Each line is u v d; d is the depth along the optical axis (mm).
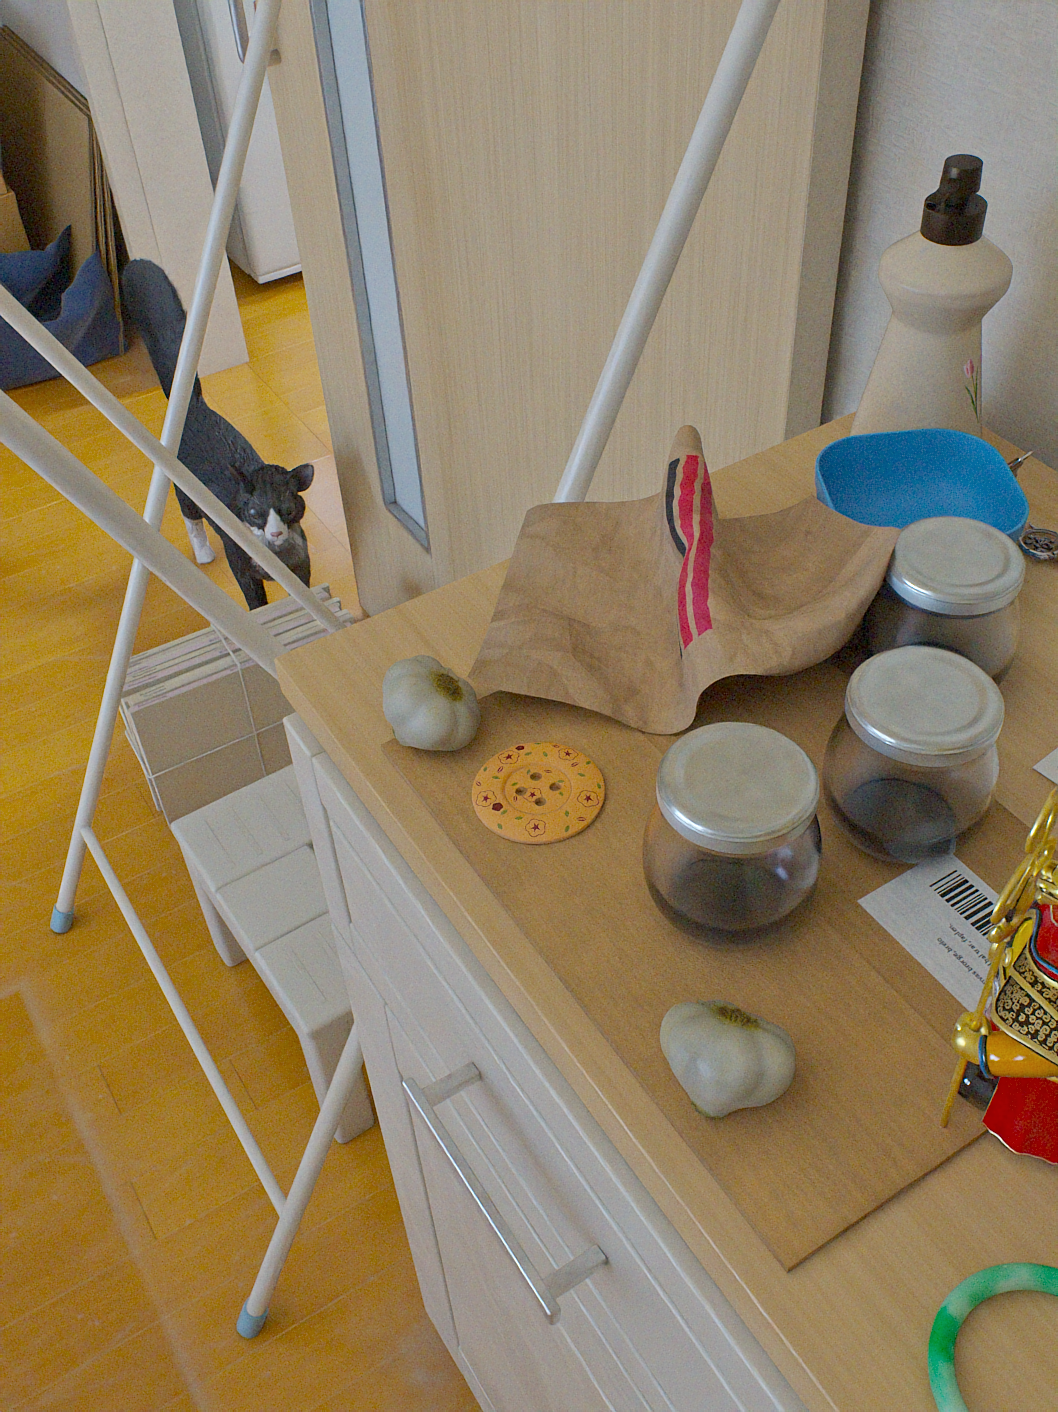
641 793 618
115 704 1484
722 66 750
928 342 723
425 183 1279
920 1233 474
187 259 2391
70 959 1614
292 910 1375
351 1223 1369
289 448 2359
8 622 2059
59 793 1805
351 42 1325
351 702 676
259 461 1922
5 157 2796
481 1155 725
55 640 2025
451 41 1132
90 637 2026
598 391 841
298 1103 1466
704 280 964
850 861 586
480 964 596
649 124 946
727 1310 487
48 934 1641
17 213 2537
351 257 1513
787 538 732
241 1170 1415
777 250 883
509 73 1075
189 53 2502
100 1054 1520
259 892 1393
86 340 2543
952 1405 425
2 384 2510
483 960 585
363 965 800
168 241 2354
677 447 717
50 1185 1412
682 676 652
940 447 747
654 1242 510
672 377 1051
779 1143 495
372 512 1808
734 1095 478
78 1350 1292
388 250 1451
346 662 697
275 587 2091
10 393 2528
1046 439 817
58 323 2436
